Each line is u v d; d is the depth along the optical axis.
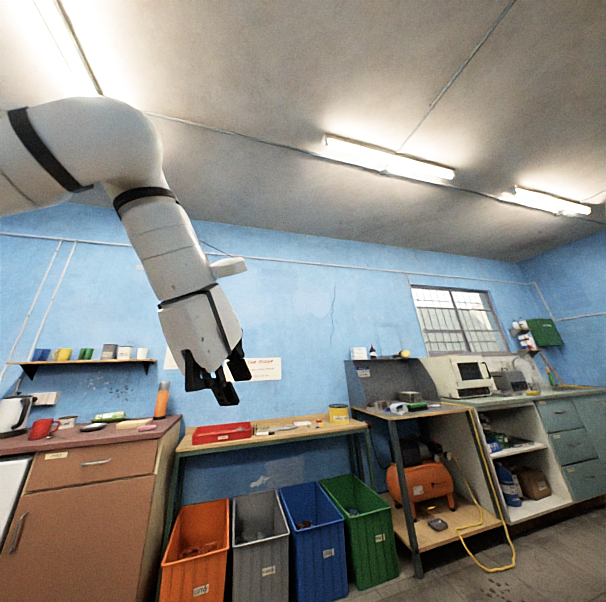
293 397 1.960
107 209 2.142
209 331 0.266
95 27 1.029
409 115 1.449
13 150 0.170
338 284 2.559
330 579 1.171
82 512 1.023
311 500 1.657
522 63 1.216
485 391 2.018
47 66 1.152
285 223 2.485
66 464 1.068
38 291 1.723
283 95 1.315
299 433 1.577
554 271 3.294
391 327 2.535
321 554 1.197
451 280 3.122
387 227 2.633
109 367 1.681
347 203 2.216
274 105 1.364
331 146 1.550
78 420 1.522
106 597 0.951
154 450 1.175
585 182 2.070
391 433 1.522
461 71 1.224
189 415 1.704
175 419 1.506
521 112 1.458
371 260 2.845
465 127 1.538
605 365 2.789
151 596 1.202
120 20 1.012
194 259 0.252
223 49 1.117
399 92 1.324
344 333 2.340
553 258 3.314
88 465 1.087
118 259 1.995
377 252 2.929
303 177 1.891
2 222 1.852
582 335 2.989
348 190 2.051
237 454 1.694
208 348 0.260
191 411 1.717
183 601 1.003
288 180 1.915
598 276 2.890
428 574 1.268
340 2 0.987
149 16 1.004
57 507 1.008
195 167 1.757
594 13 1.048
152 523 1.133
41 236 1.874
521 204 2.301
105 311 1.813
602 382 2.803
